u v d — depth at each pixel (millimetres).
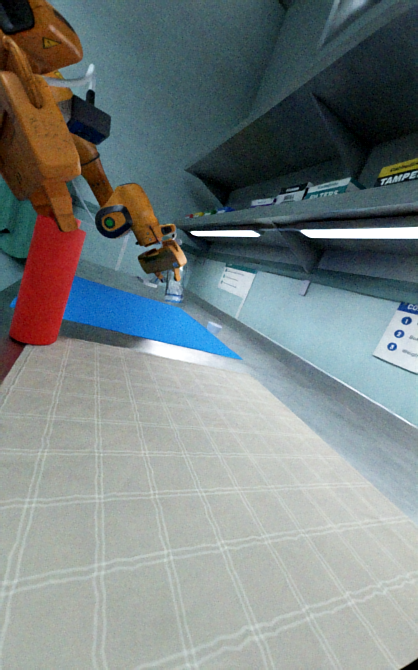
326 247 793
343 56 558
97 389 286
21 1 206
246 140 977
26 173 256
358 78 592
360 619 160
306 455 316
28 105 204
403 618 170
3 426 195
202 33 1413
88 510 159
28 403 227
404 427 482
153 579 138
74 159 227
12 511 144
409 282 596
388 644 152
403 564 213
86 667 104
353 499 268
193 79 1460
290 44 1387
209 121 1554
